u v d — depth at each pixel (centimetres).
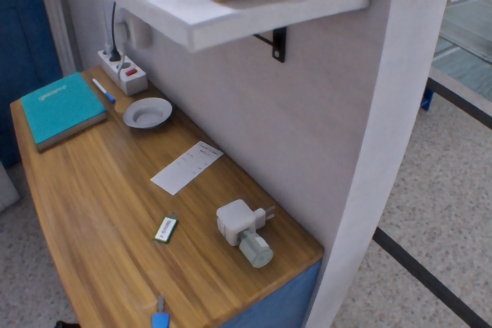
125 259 51.6
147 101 77.0
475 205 162.0
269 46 44.9
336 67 37.2
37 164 66.0
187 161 66.7
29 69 159.0
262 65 47.9
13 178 174.0
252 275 50.3
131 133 72.6
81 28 142.7
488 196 166.1
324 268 56.6
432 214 159.0
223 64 56.1
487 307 122.0
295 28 39.6
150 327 44.0
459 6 120.5
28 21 144.7
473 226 152.5
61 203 58.9
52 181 62.7
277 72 45.9
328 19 34.9
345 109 38.8
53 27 153.5
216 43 22.8
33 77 162.9
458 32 98.4
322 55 38.1
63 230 54.8
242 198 60.6
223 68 56.6
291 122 48.1
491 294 126.0
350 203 46.4
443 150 192.2
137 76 80.9
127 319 44.6
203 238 54.8
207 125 70.8
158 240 54.0
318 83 40.6
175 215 57.9
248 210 52.6
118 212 58.0
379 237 124.7
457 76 76.8
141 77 81.4
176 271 50.5
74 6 140.5
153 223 56.6
